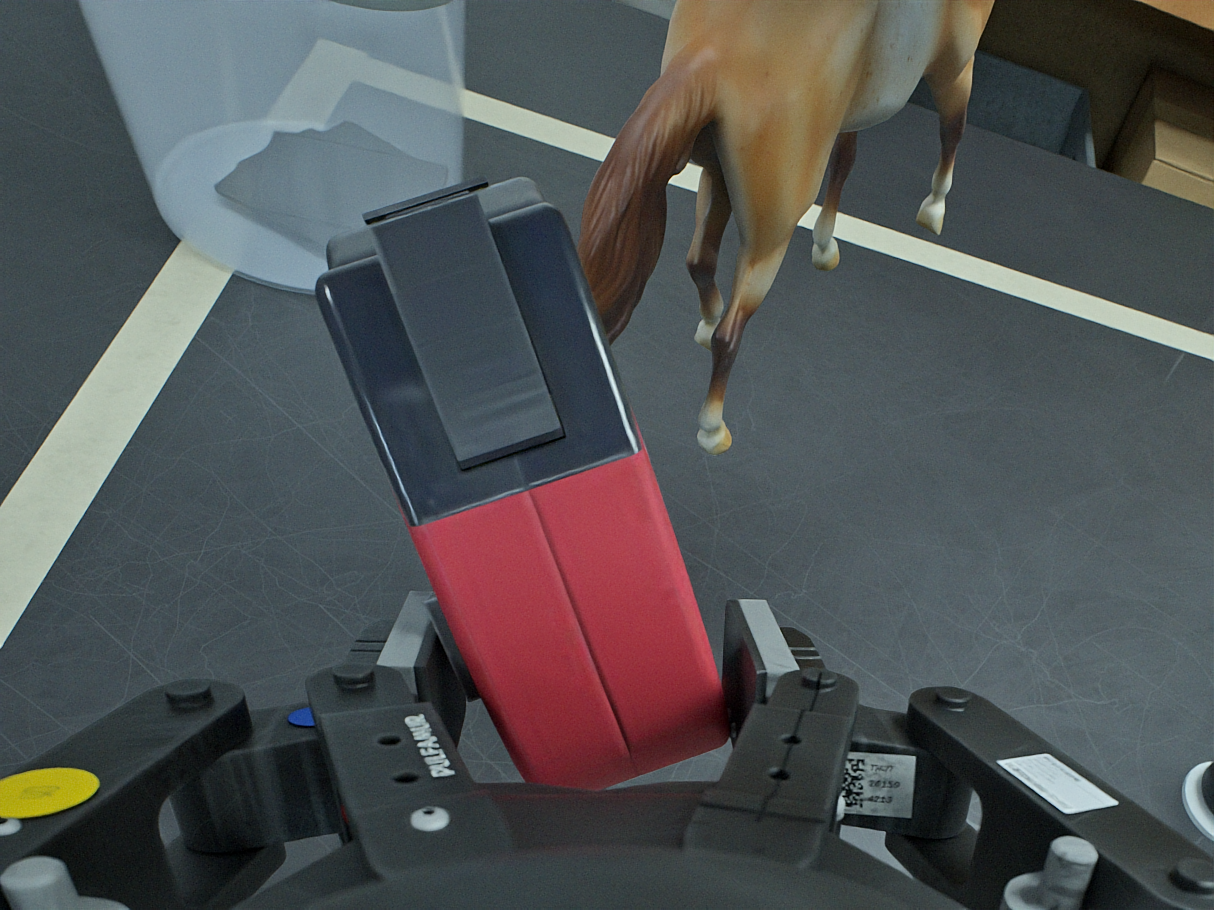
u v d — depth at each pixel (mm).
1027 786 114
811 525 533
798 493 542
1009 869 118
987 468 592
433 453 131
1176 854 103
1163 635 562
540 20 701
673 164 248
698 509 518
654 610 141
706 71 237
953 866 135
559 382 131
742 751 105
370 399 128
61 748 104
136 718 111
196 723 111
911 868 140
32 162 516
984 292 679
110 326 478
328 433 481
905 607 522
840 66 244
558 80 671
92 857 95
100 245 501
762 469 544
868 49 255
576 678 144
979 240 709
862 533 540
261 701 407
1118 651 547
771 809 90
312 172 535
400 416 129
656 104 238
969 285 679
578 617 140
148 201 523
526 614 138
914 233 692
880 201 700
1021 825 114
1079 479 609
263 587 432
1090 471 616
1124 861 101
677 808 105
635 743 155
